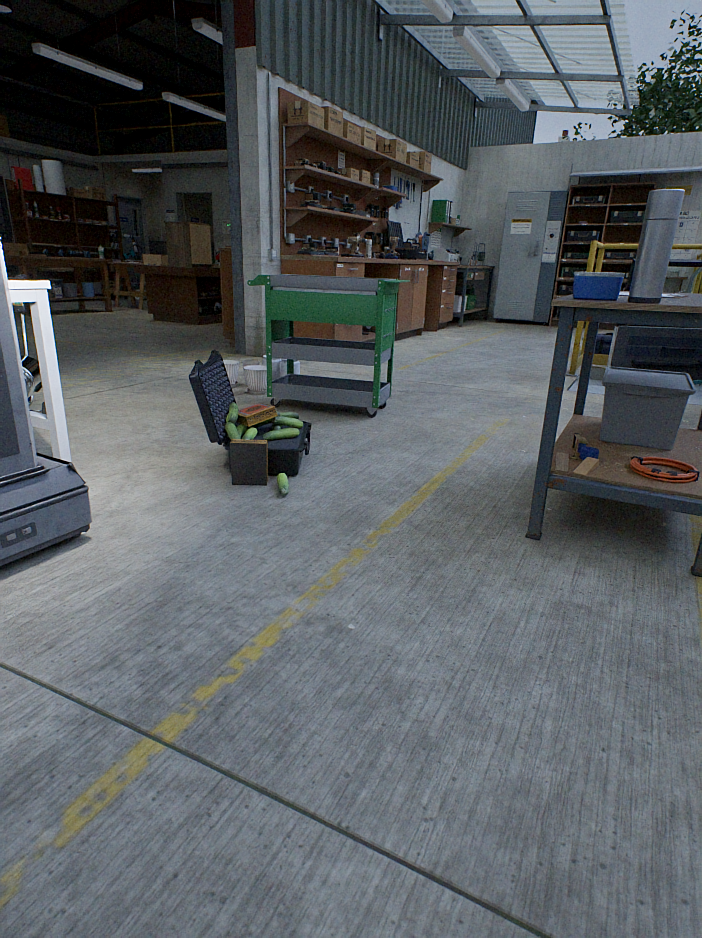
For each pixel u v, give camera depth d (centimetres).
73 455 264.8
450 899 86.1
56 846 92.1
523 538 198.8
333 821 96.9
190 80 1491.5
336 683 127.7
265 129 490.6
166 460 262.4
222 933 81.1
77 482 179.8
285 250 541.9
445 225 871.5
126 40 1264.7
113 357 514.6
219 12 1043.8
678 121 2279.4
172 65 1399.4
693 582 174.9
